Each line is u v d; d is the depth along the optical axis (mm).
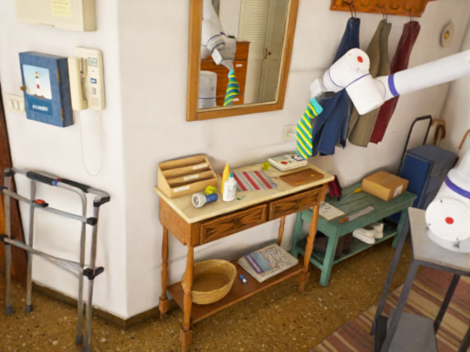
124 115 1579
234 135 1976
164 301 2043
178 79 1662
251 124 2017
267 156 2187
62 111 1583
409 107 2909
